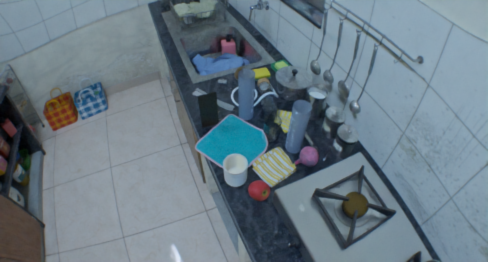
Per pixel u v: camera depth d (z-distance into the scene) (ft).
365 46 2.864
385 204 2.477
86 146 6.860
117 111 7.779
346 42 3.159
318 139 3.558
